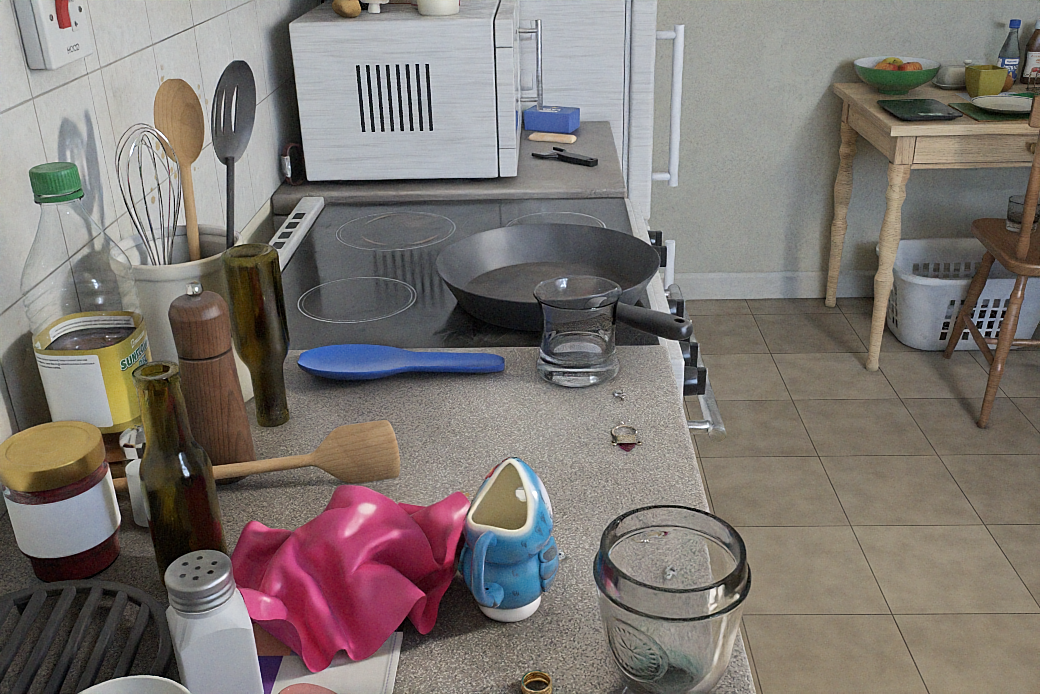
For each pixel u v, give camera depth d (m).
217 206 1.397
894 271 3.084
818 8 3.154
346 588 0.690
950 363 3.064
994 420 2.748
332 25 1.594
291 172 1.805
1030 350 3.131
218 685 0.626
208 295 0.839
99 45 1.036
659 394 1.012
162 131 0.988
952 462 2.562
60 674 0.650
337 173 1.697
